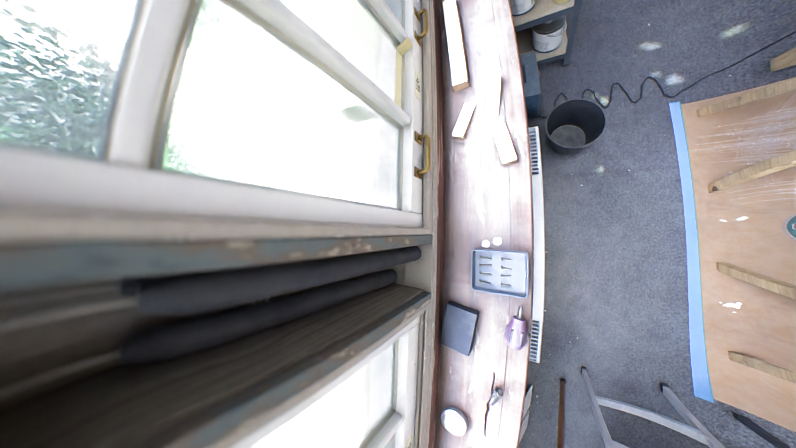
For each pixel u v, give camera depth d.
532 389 1.208
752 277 0.668
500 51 0.423
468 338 0.401
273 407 0.144
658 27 0.929
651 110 0.950
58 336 0.116
